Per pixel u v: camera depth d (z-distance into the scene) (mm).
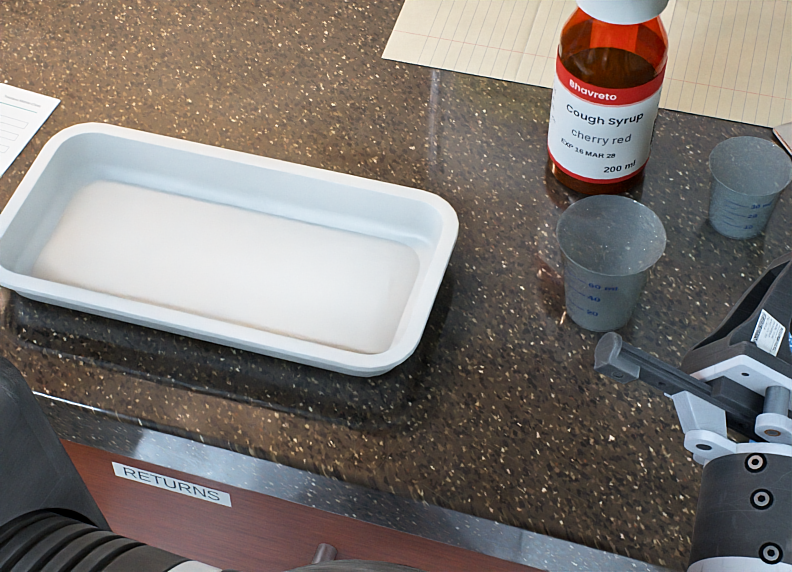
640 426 726
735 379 548
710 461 554
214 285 783
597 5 728
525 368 749
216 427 727
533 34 914
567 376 746
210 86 886
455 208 821
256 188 815
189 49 908
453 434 723
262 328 764
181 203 821
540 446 718
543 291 782
